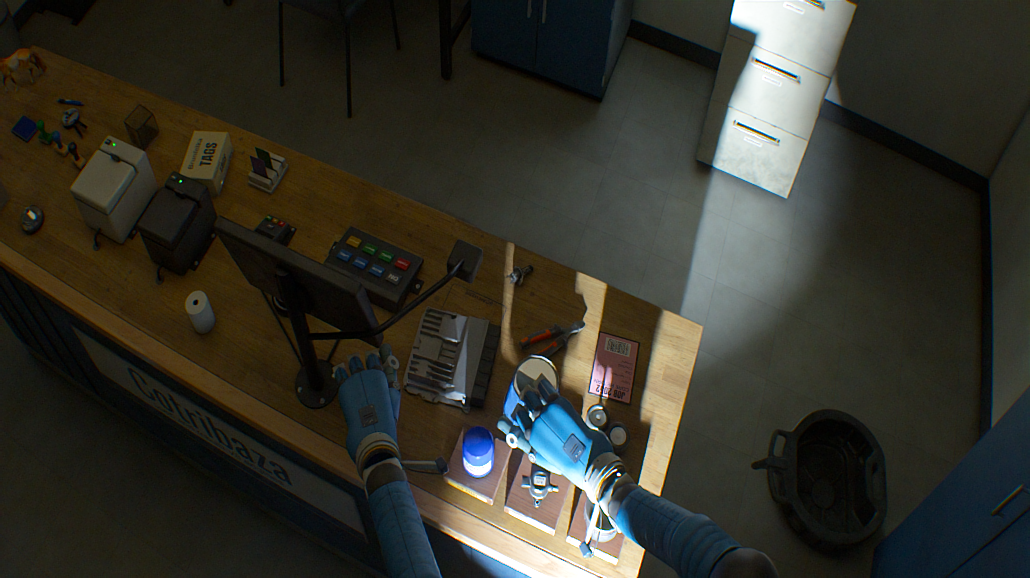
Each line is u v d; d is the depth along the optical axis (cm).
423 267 211.0
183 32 394.2
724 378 299.3
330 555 262.7
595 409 187.1
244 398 190.8
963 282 324.5
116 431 281.8
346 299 156.0
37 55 241.6
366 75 376.5
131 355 214.8
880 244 333.6
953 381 299.0
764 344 307.0
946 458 281.7
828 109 366.7
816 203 344.0
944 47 312.2
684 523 115.2
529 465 181.0
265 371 194.6
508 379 195.2
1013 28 287.0
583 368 197.1
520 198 340.4
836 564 262.0
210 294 205.5
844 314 314.7
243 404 189.9
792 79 292.0
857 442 277.2
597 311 205.4
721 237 332.7
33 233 214.4
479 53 382.1
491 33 361.8
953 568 187.7
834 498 273.5
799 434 270.3
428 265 211.4
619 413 191.2
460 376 190.7
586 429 151.7
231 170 227.0
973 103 322.1
